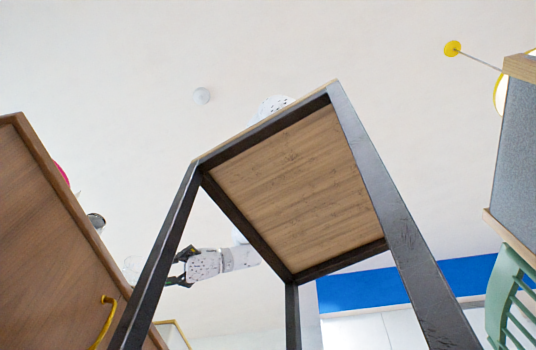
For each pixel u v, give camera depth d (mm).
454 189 2611
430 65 2135
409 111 2295
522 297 2643
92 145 2476
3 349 515
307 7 1980
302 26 2034
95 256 748
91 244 741
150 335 908
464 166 2505
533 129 643
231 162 649
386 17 1998
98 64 2173
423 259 219
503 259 873
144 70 2188
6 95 2293
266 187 677
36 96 2292
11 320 533
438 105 2268
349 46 2087
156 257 429
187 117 2350
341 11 1987
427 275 209
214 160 621
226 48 2108
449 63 2126
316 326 3483
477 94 2224
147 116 2351
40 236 612
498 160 768
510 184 740
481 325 2501
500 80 1379
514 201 740
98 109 2331
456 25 2013
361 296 2852
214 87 2237
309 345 3326
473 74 2158
